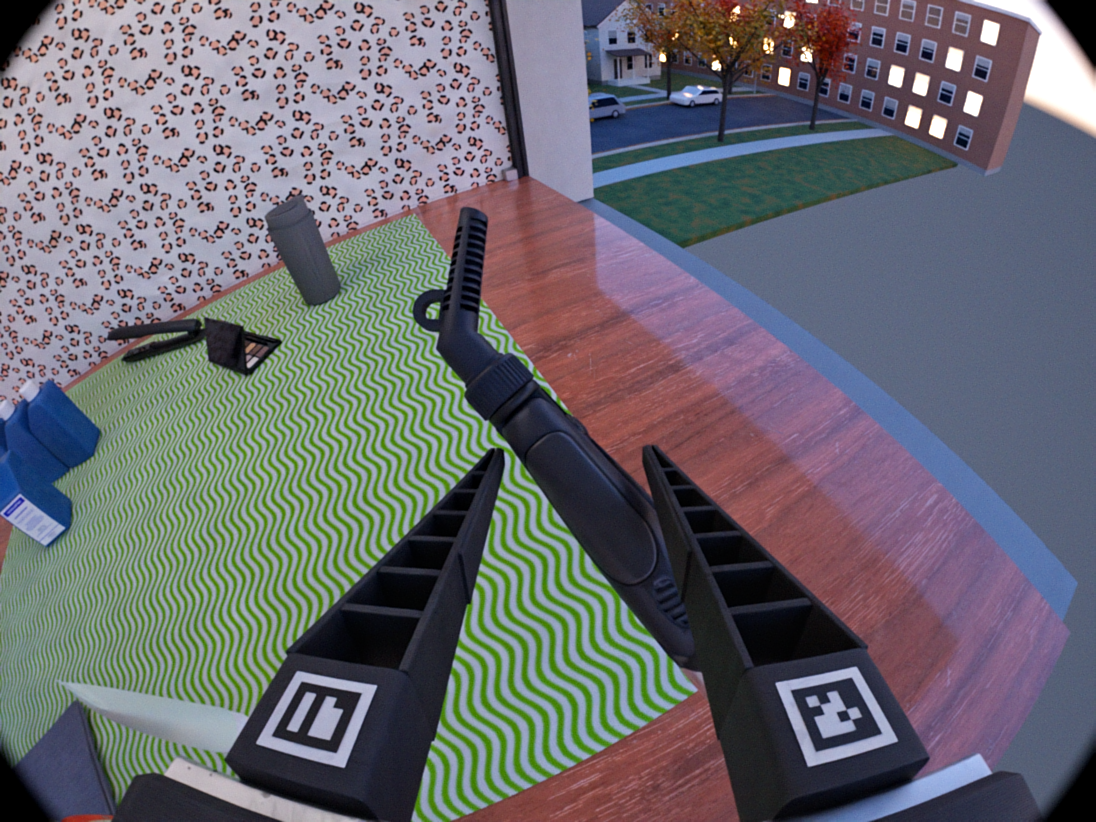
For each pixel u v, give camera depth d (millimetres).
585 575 367
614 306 609
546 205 861
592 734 280
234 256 797
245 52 549
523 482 435
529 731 285
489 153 937
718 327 561
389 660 78
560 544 388
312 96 673
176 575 385
